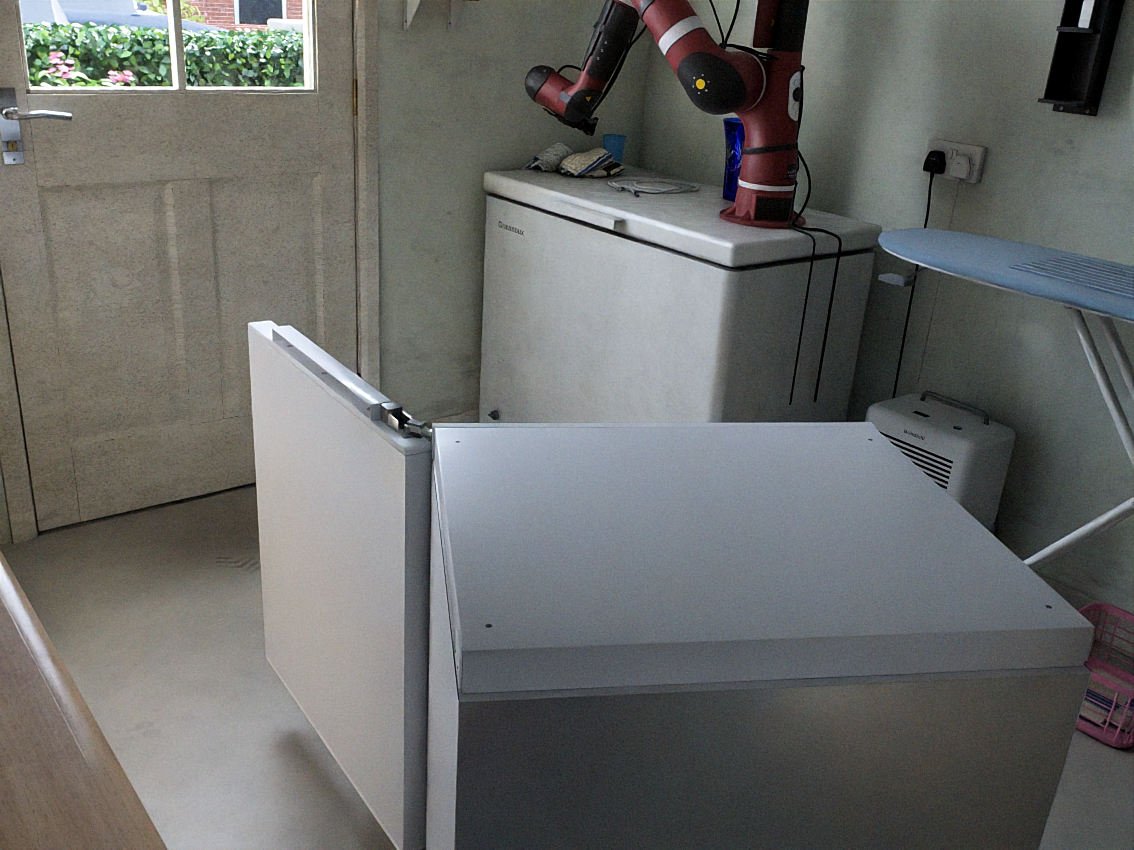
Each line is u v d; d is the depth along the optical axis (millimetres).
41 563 2549
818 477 1272
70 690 680
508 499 1166
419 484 1379
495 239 3076
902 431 2537
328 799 1876
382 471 1420
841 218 2708
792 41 2426
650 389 2663
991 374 2616
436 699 1274
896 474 1295
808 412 2726
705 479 1247
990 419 2641
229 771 1926
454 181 3059
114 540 2671
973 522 1184
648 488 1214
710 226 2506
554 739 936
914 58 2617
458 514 1126
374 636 1549
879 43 2685
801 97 2489
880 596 1021
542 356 3002
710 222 2552
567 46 3138
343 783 1916
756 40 2381
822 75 2839
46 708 656
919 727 997
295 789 1894
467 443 1302
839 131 2830
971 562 1097
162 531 2729
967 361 2661
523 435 1336
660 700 937
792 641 946
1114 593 2475
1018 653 992
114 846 557
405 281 3072
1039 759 1037
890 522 1171
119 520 2769
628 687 937
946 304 2677
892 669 976
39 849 552
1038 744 1029
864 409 2939
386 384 3153
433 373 3245
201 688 2144
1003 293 2550
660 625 950
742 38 3029
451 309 3205
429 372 3234
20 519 2611
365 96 2787
